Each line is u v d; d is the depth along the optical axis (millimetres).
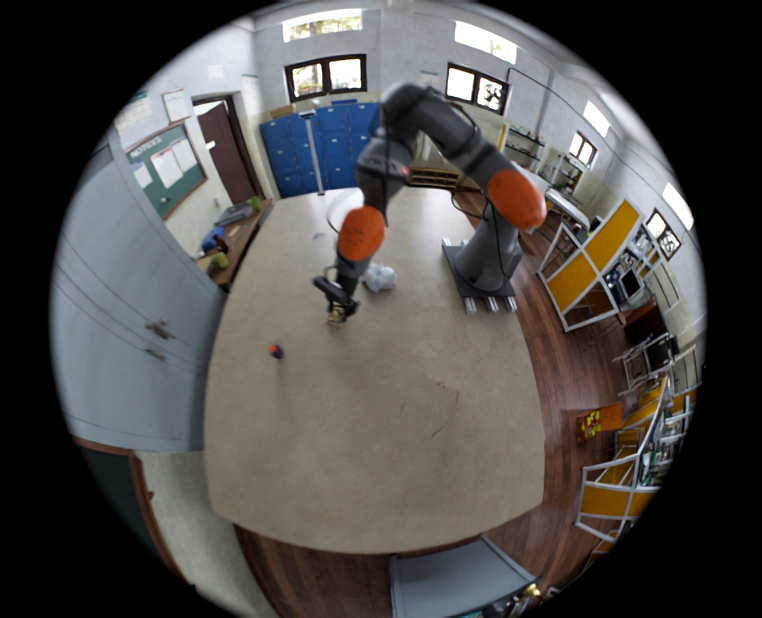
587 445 822
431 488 391
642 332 952
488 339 612
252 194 1969
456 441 459
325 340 619
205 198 926
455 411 504
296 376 560
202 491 535
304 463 430
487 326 636
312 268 773
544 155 1719
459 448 447
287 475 404
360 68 984
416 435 476
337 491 391
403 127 316
